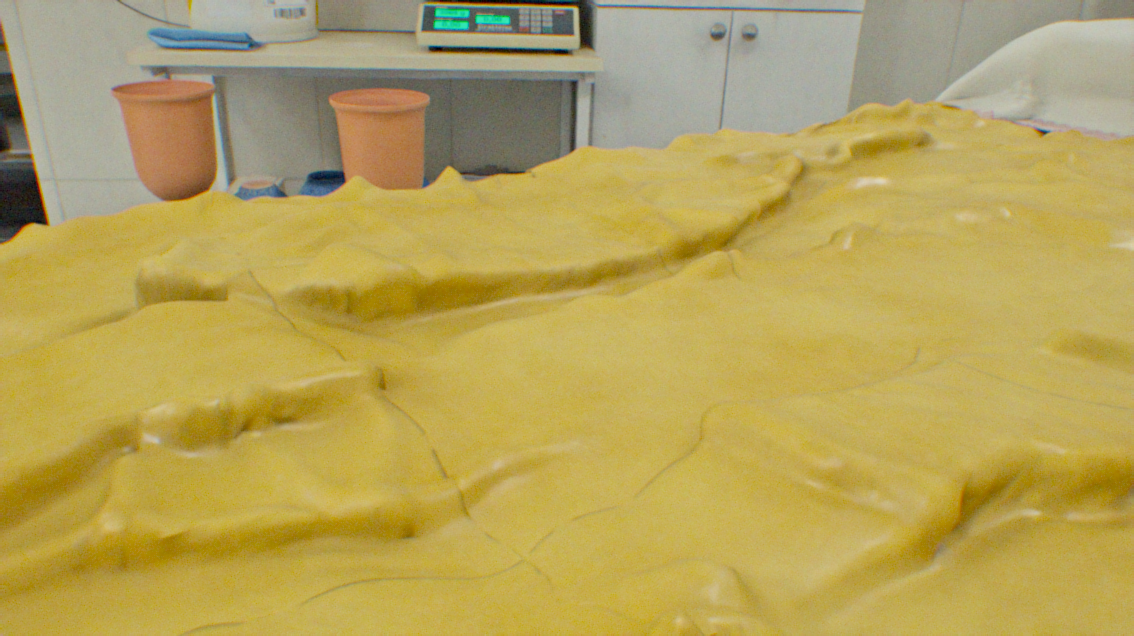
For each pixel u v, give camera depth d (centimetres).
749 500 25.4
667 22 180.5
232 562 23.8
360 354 34.2
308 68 172.0
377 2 201.2
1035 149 73.4
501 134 217.5
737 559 23.3
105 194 213.1
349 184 56.6
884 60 220.2
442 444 28.5
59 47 197.9
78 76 200.9
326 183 161.1
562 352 35.5
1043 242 48.7
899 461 25.3
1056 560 23.9
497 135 217.5
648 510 25.9
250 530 23.8
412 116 143.0
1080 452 26.9
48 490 23.7
